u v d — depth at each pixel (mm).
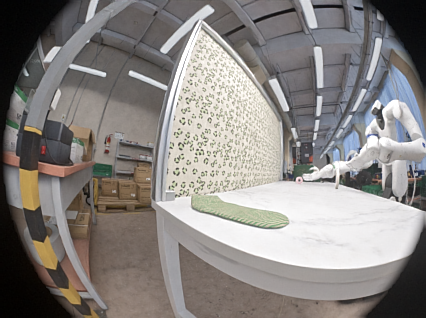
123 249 707
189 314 205
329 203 271
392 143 142
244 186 682
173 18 1683
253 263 103
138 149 3440
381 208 100
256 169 821
